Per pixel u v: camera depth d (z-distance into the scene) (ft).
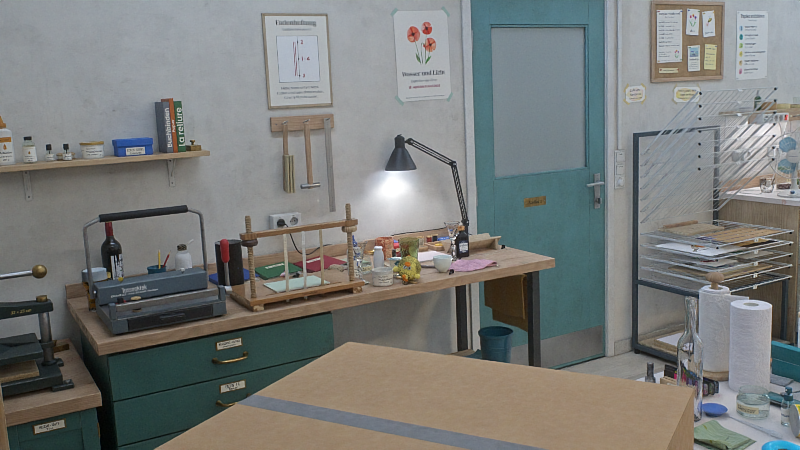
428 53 12.397
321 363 6.658
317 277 9.948
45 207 9.901
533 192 13.828
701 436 6.204
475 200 13.151
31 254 9.886
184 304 8.808
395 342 12.754
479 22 12.832
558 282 14.377
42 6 9.611
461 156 12.958
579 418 5.338
